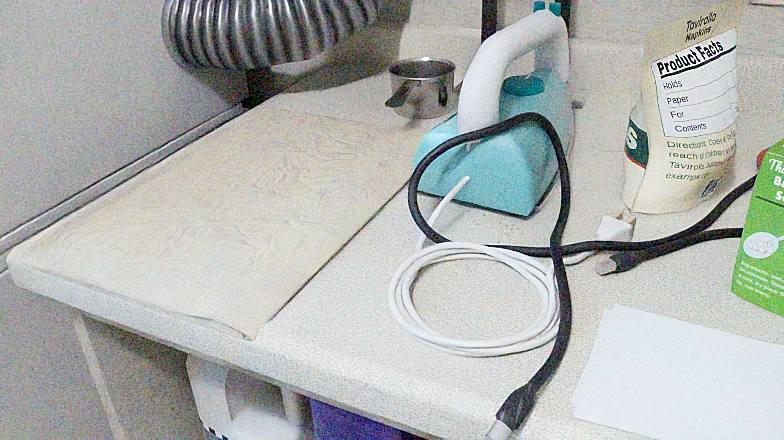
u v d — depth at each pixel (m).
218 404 0.741
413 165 0.629
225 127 0.823
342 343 0.477
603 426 0.402
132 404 0.756
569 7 0.800
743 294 0.495
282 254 0.560
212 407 0.753
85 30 0.732
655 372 0.434
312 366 0.470
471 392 0.430
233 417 0.748
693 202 0.606
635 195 0.601
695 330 0.466
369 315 0.503
